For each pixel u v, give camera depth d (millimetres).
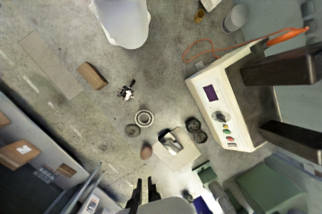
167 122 341
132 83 278
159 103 322
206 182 349
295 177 420
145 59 286
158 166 384
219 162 411
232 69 198
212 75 213
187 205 65
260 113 231
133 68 289
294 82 129
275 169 512
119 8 147
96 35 259
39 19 237
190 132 330
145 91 308
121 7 146
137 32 222
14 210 824
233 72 199
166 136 323
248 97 217
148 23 259
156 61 290
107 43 266
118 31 204
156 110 327
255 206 456
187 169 403
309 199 416
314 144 155
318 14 167
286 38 147
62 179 1132
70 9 239
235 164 424
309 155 163
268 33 242
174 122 344
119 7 145
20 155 876
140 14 190
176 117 340
